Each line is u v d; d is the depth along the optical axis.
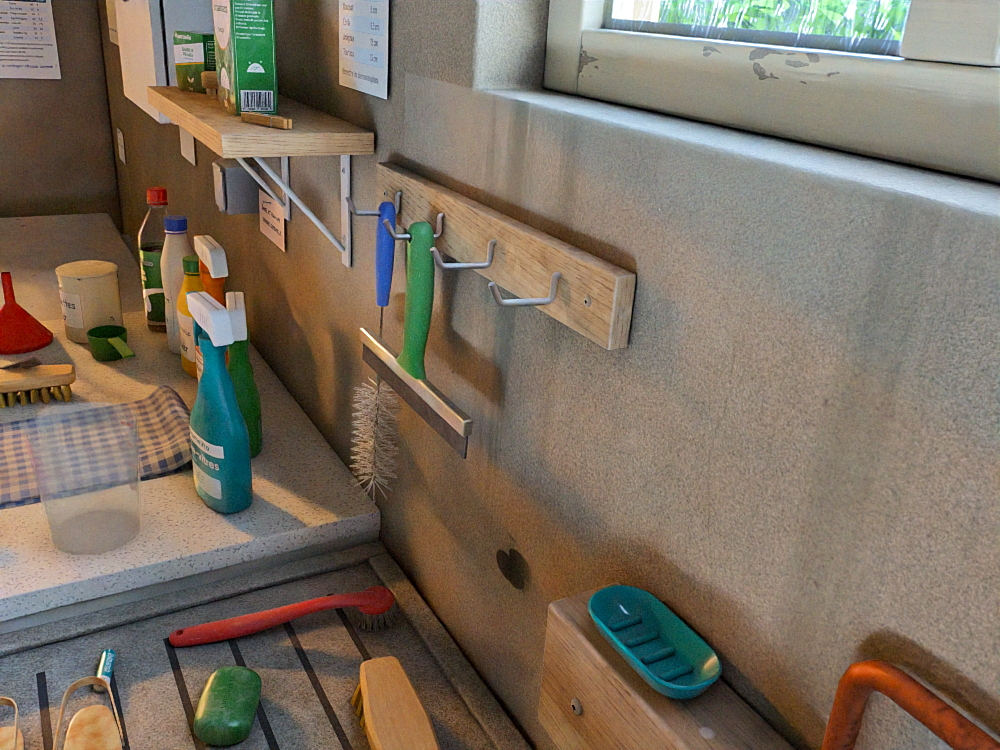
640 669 0.568
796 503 0.511
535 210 0.715
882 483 0.456
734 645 0.576
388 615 1.027
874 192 0.438
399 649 0.975
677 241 0.569
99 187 3.129
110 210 3.174
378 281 0.918
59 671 0.914
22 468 1.182
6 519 1.081
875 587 0.470
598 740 0.615
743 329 0.528
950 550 0.428
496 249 0.740
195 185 1.929
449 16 0.797
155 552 1.036
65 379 1.374
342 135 0.961
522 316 0.758
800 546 0.513
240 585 1.046
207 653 0.951
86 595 0.991
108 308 1.606
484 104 0.764
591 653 0.607
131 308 1.910
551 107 0.682
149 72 1.339
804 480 0.503
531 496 0.790
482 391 0.846
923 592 0.444
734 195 0.519
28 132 2.961
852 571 0.482
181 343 1.505
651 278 0.597
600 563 0.705
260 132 0.926
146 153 2.474
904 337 0.433
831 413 0.479
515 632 0.857
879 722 0.481
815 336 0.481
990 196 0.423
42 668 0.917
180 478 1.194
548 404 0.741
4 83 2.878
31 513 1.096
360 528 1.143
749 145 0.541
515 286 0.721
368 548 1.132
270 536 1.082
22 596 0.955
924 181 0.453
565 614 0.639
